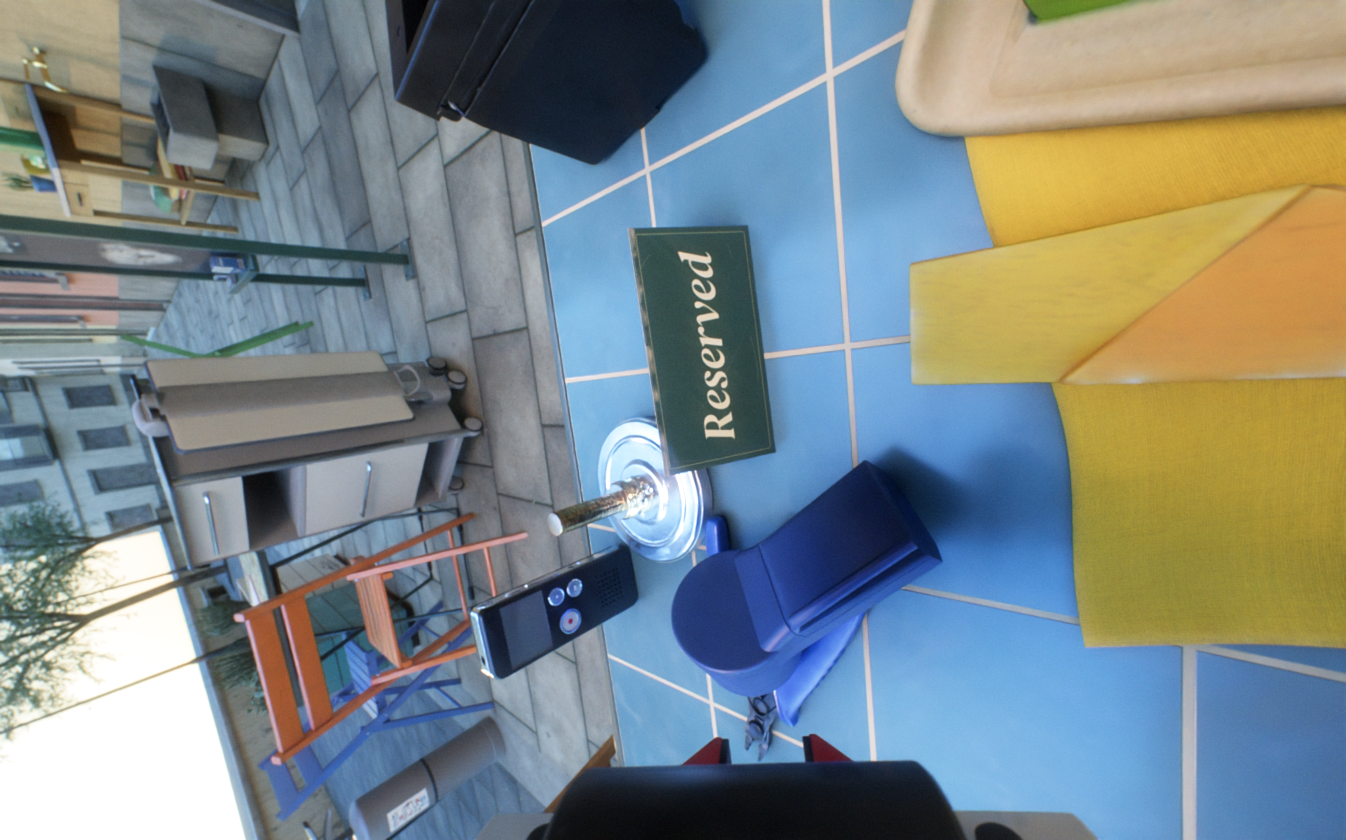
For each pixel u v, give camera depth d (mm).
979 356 155
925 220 172
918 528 177
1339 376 112
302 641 1507
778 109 199
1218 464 137
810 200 197
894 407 192
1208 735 151
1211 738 151
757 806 61
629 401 292
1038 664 176
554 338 328
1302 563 131
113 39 2563
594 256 288
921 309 164
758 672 194
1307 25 108
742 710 280
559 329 323
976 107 149
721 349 217
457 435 1869
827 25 181
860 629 220
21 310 8878
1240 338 119
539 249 320
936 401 181
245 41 2569
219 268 1828
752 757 282
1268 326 116
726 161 219
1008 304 147
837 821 58
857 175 184
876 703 222
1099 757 170
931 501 189
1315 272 111
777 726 264
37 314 9321
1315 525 128
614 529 326
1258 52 113
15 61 2672
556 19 181
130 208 4595
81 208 3533
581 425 328
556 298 319
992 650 185
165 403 1344
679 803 63
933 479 187
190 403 1373
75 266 1872
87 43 2581
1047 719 178
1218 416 135
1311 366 113
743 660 191
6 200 4361
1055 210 148
